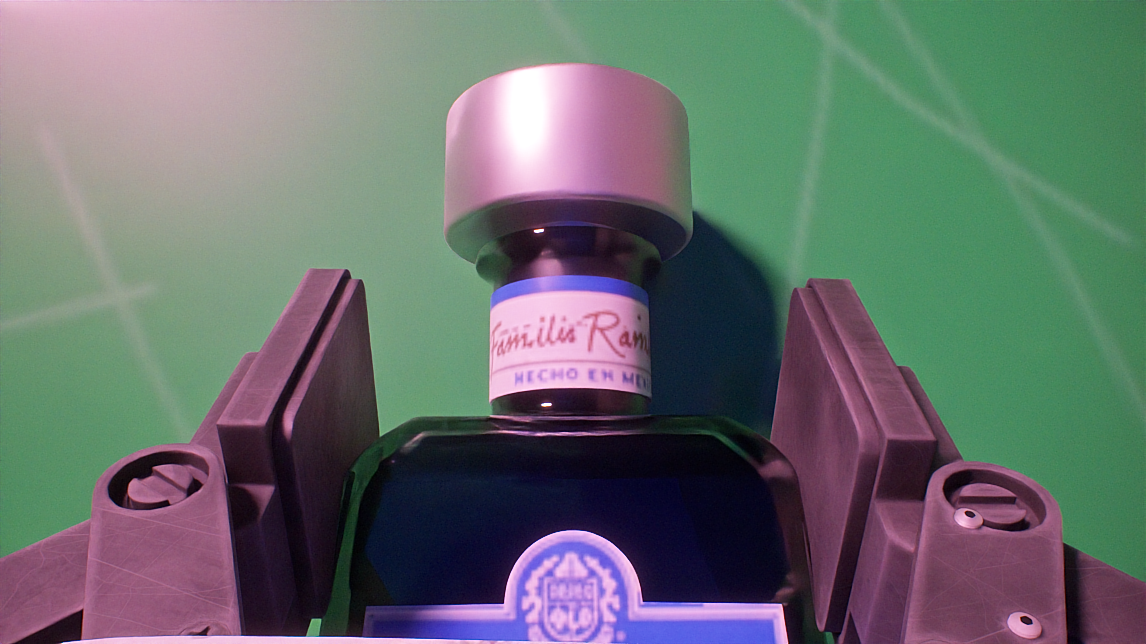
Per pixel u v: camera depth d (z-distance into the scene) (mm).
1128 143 176
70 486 168
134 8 186
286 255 175
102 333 173
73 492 168
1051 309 170
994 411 167
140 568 82
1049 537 87
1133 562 161
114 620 77
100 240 177
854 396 105
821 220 174
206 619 77
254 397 101
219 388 171
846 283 126
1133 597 88
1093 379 167
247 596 98
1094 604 87
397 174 178
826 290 124
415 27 184
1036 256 172
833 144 177
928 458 97
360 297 130
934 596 80
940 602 79
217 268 175
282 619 104
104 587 80
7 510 167
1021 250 172
